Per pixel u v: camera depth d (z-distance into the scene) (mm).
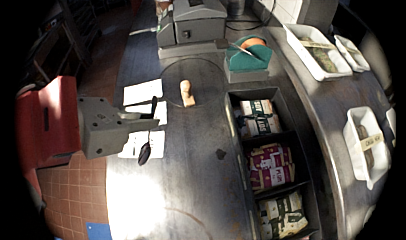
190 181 417
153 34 725
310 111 353
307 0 410
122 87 567
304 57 401
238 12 800
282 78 585
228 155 450
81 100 191
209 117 506
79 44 1605
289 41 450
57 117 97
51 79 1200
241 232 350
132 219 361
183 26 539
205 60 623
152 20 802
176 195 399
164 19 563
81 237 942
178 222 365
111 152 201
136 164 436
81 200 1131
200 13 502
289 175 377
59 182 1184
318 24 487
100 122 182
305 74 393
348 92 371
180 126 492
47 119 100
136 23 799
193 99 516
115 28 2433
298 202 343
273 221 331
